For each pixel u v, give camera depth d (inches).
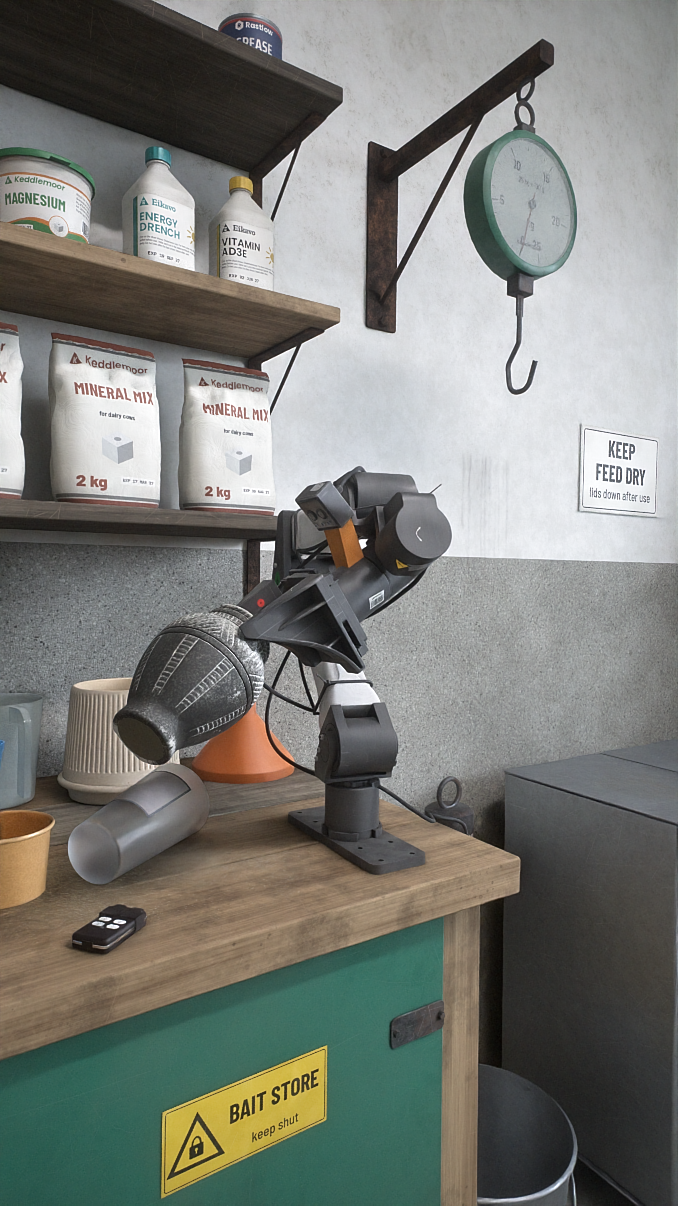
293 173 52.78
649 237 75.02
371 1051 29.23
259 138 46.83
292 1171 27.42
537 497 67.61
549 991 58.01
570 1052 56.45
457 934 32.19
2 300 41.06
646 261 74.91
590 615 72.24
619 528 74.20
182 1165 25.01
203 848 33.16
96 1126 23.41
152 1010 24.25
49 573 44.66
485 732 65.04
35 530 44.15
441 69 59.73
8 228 33.84
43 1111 22.51
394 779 59.66
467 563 63.19
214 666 24.90
